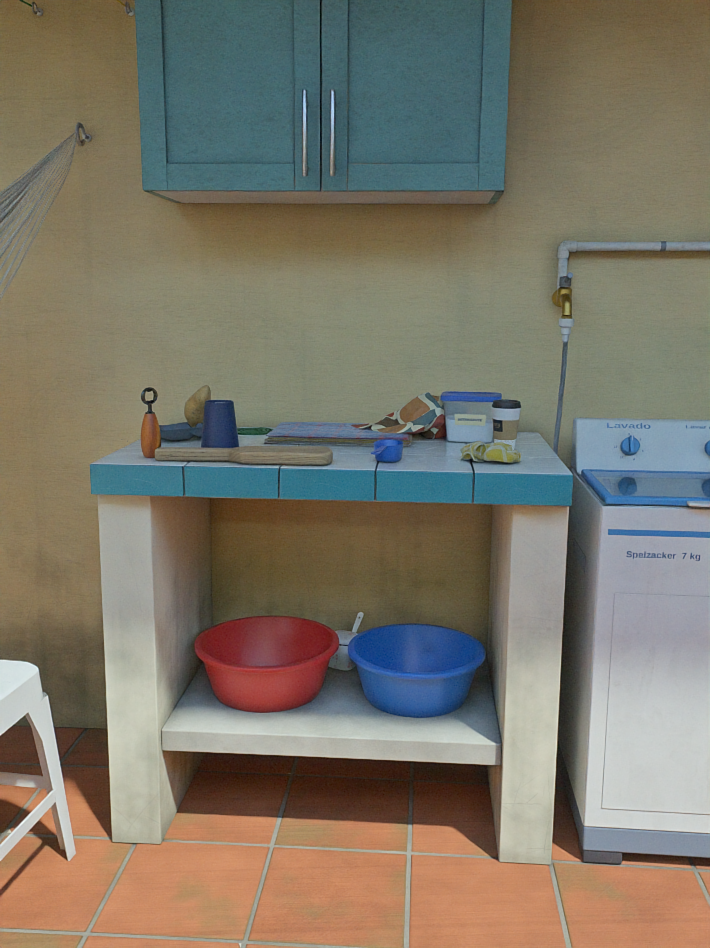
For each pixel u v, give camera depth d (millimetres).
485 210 2204
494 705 2107
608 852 1952
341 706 2093
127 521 1873
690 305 2210
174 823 2090
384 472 1776
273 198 2118
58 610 2482
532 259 2217
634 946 1716
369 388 2305
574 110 2147
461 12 1881
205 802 2176
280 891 1857
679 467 2120
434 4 1882
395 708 2039
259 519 2392
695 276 2197
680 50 2107
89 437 2384
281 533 2395
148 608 1905
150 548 1880
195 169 1972
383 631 2254
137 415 2363
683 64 2112
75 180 2262
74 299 2318
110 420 2371
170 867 1931
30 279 2317
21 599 2484
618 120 2144
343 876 1906
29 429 2392
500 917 1788
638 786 1913
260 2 1906
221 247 2266
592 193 2178
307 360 2304
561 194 2184
